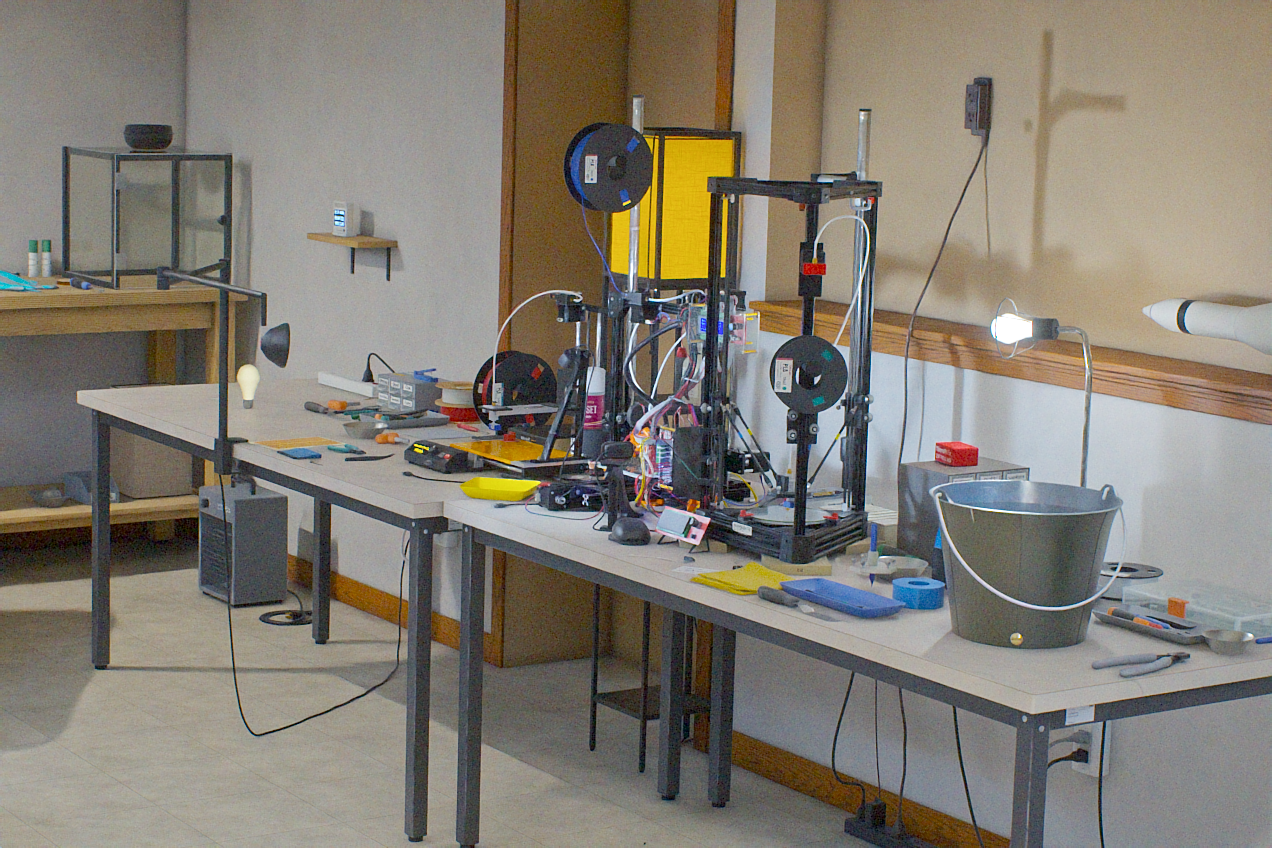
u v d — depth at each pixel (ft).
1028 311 18.644
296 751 21.018
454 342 24.348
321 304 26.501
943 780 18.931
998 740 18.416
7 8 27.633
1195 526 16.746
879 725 19.501
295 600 26.463
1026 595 14.364
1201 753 16.810
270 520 26.091
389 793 19.954
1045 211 18.443
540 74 23.300
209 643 24.540
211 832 18.863
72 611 25.670
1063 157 18.263
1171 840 17.073
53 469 28.619
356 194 25.762
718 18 20.605
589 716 22.362
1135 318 17.774
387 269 25.300
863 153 18.115
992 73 18.816
